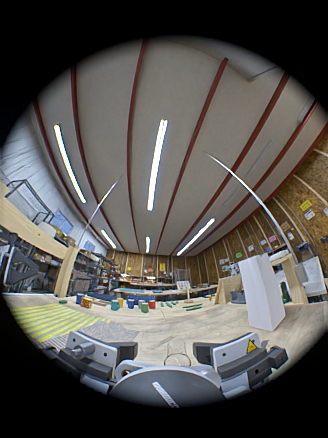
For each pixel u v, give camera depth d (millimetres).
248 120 867
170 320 408
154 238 4640
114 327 215
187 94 680
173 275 6452
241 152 1446
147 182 2126
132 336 200
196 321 368
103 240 4796
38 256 815
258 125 855
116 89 462
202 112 882
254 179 1979
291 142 782
